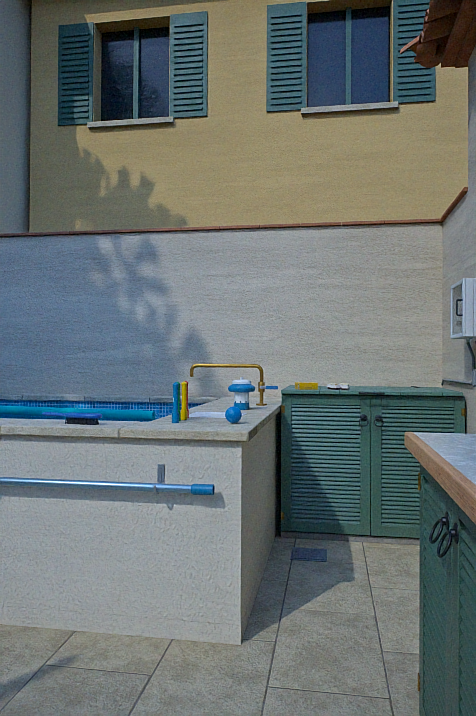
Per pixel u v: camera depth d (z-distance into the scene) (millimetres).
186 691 1810
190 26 6342
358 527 3314
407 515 3279
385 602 2494
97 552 2205
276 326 4160
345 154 6069
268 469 3046
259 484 2658
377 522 3296
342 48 6286
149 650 2067
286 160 6171
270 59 6192
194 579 2141
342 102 6279
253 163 6229
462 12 2868
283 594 2574
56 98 6614
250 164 6234
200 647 2091
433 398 3254
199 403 4070
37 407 3873
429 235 3993
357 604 2471
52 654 2037
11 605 2260
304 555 3084
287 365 4143
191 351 4261
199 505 2142
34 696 1778
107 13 6525
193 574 2142
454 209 3596
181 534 2152
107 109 6722
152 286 4316
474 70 3107
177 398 2352
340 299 4087
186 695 1789
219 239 4236
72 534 2222
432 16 3037
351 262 4078
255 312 4186
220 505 2129
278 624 2283
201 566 2138
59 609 2227
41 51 6652
